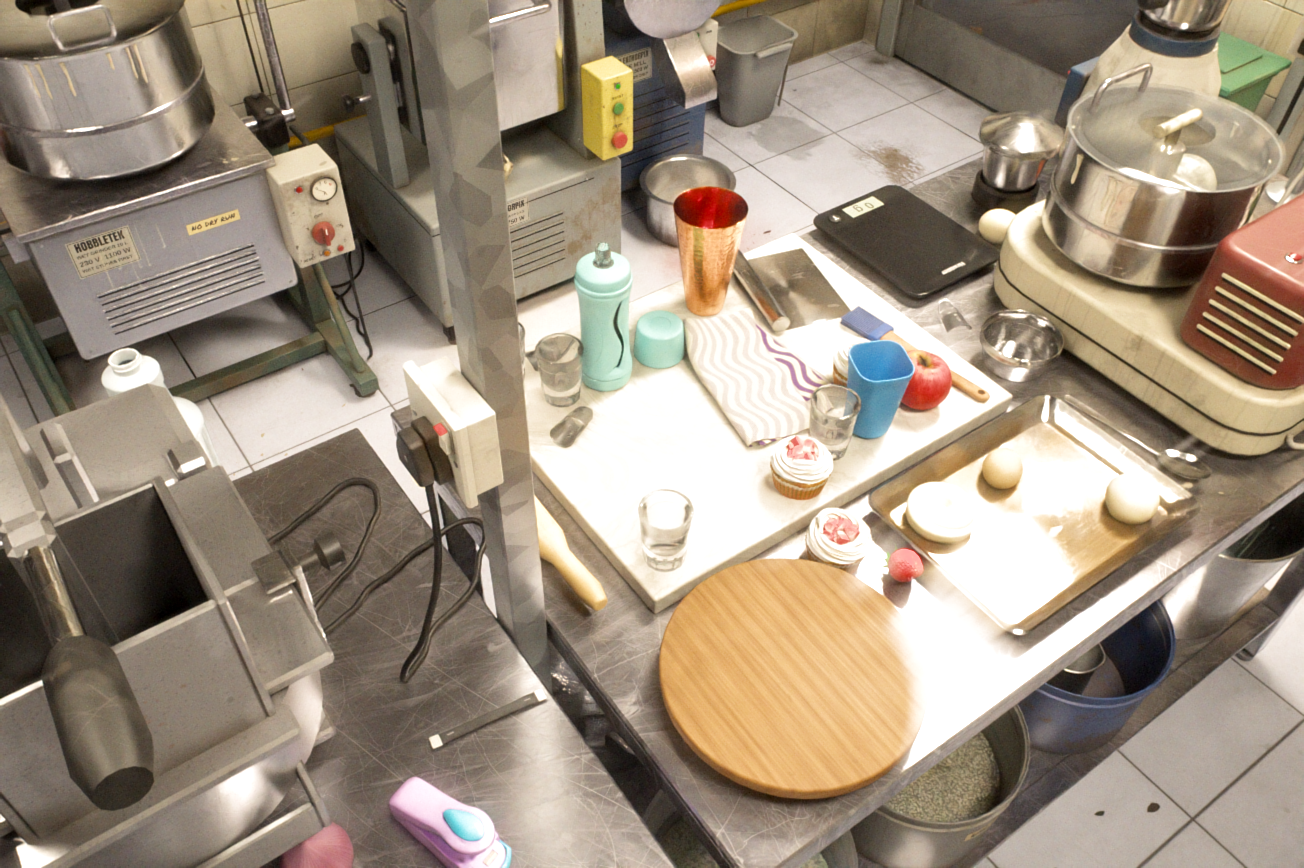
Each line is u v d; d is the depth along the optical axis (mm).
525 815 944
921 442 1234
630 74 2412
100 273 2044
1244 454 1240
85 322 2084
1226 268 1158
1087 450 1259
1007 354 1376
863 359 1213
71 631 527
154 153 1978
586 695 1460
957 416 1265
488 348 808
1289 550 1803
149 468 822
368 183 2632
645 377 1302
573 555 1104
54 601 542
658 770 989
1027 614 1098
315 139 2757
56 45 1809
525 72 2361
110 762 460
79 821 630
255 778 697
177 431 891
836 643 1030
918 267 1476
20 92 1834
